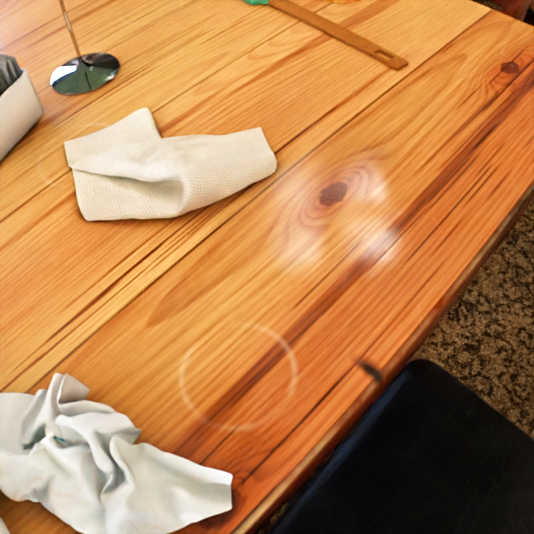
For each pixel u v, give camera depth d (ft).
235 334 1.108
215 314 1.138
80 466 0.871
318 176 1.356
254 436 0.980
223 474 0.886
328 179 1.349
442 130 1.441
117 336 1.118
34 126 1.555
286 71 1.631
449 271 1.170
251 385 1.041
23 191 1.391
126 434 0.891
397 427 1.886
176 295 1.171
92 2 2.020
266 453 0.960
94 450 0.861
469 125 1.450
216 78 1.629
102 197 1.316
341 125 1.467
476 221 1.248
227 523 0.888
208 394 1.034
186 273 1.203
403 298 1.136
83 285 1.199
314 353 1.074
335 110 1.507
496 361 3.646
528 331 3.764
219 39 1.766
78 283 1.202
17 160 1.468
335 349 1.076
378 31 1.754
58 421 0.896
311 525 1.707
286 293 1.159
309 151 1.412
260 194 1.330
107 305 1.164
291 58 1.673
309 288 1.164
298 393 1.026
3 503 0.913
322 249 1.222
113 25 1.884
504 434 1.843
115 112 1.562
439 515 1.681
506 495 1.699
